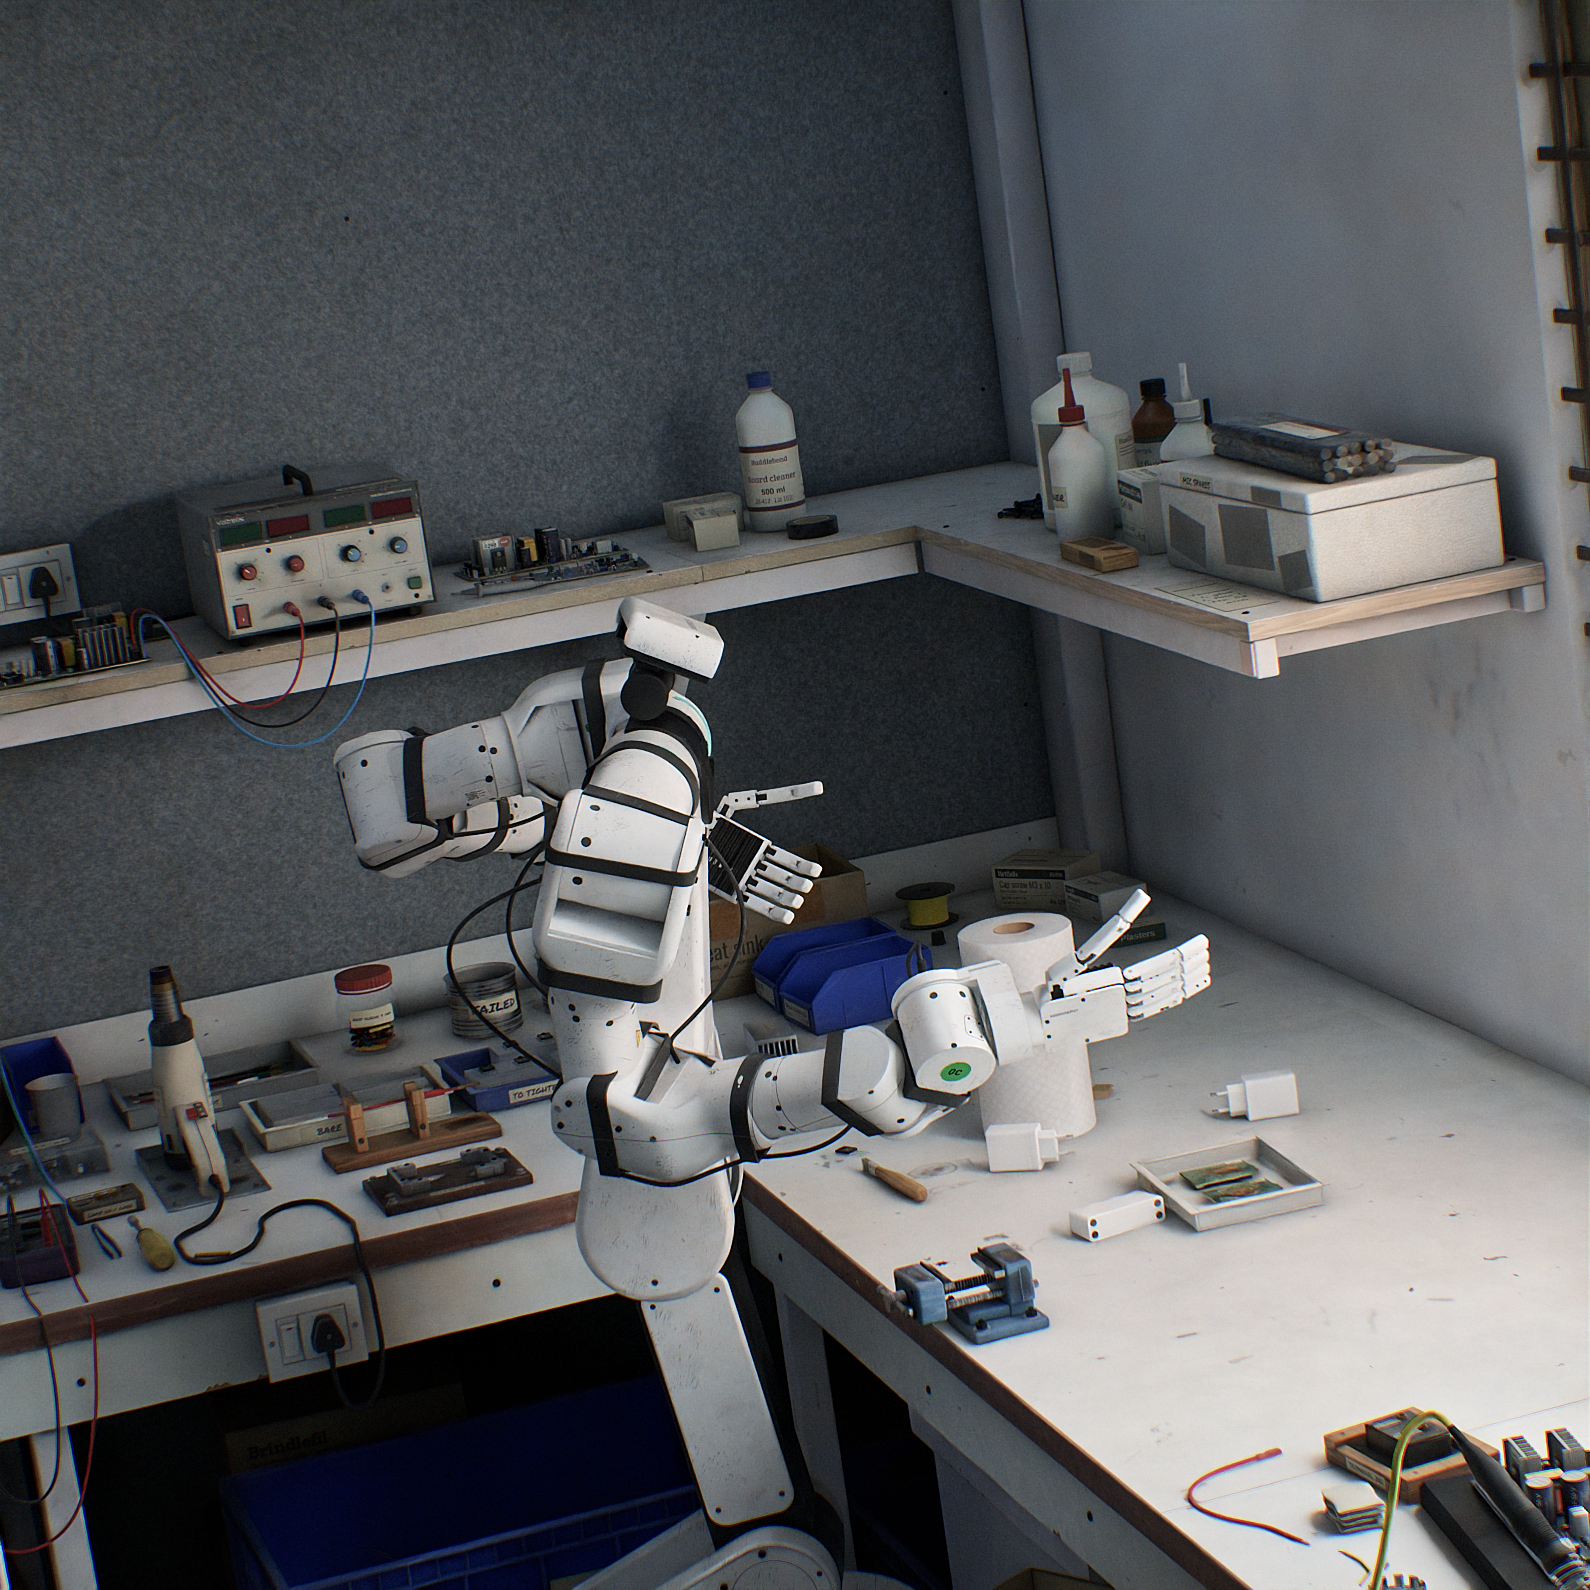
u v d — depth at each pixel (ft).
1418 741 14.878
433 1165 14.960
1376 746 15.233
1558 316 13.337
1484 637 14.204
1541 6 13.181
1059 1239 13.317
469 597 16.104
